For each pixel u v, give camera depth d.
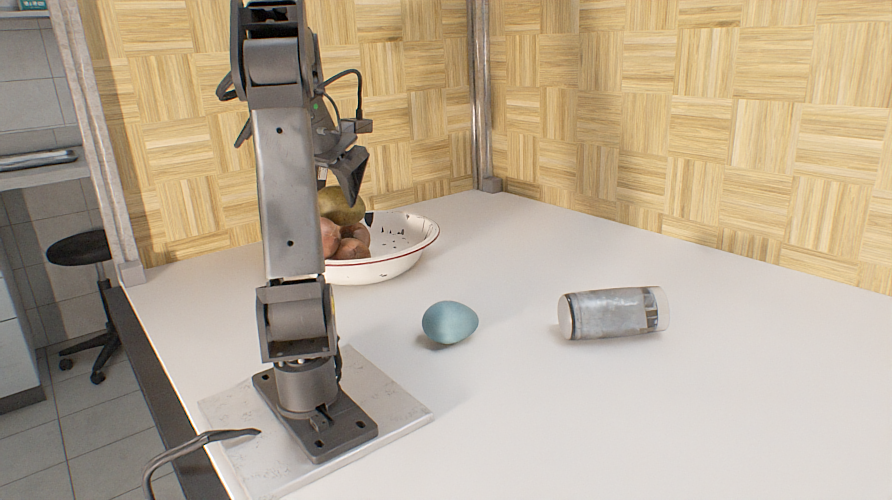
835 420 0.599
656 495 0.516
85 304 2.735
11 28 2.322
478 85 1.445
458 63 1.438
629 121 1.157
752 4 0.915
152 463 0.575
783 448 0.564
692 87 1.032
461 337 0.770
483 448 0.587
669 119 1.084
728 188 1.023
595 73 1.196
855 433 0.578
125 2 0.986
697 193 1.075
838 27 0.828
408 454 0.583
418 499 0.526
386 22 1.293
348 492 0.538
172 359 0.783
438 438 0.604
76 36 0.925
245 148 1.172
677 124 1.073
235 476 0.564
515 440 0.596
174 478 1.810
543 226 1.240
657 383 0.678
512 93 1.410
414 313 0.881
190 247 1.154
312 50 0.798
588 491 0.525
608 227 1.214
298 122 0.606
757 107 0.948
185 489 0.585
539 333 0.804
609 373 0.703
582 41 1.203
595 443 0.585
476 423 0.625
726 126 0.999
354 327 0.847
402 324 0.849
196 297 0.975
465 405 0.656
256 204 1.214
